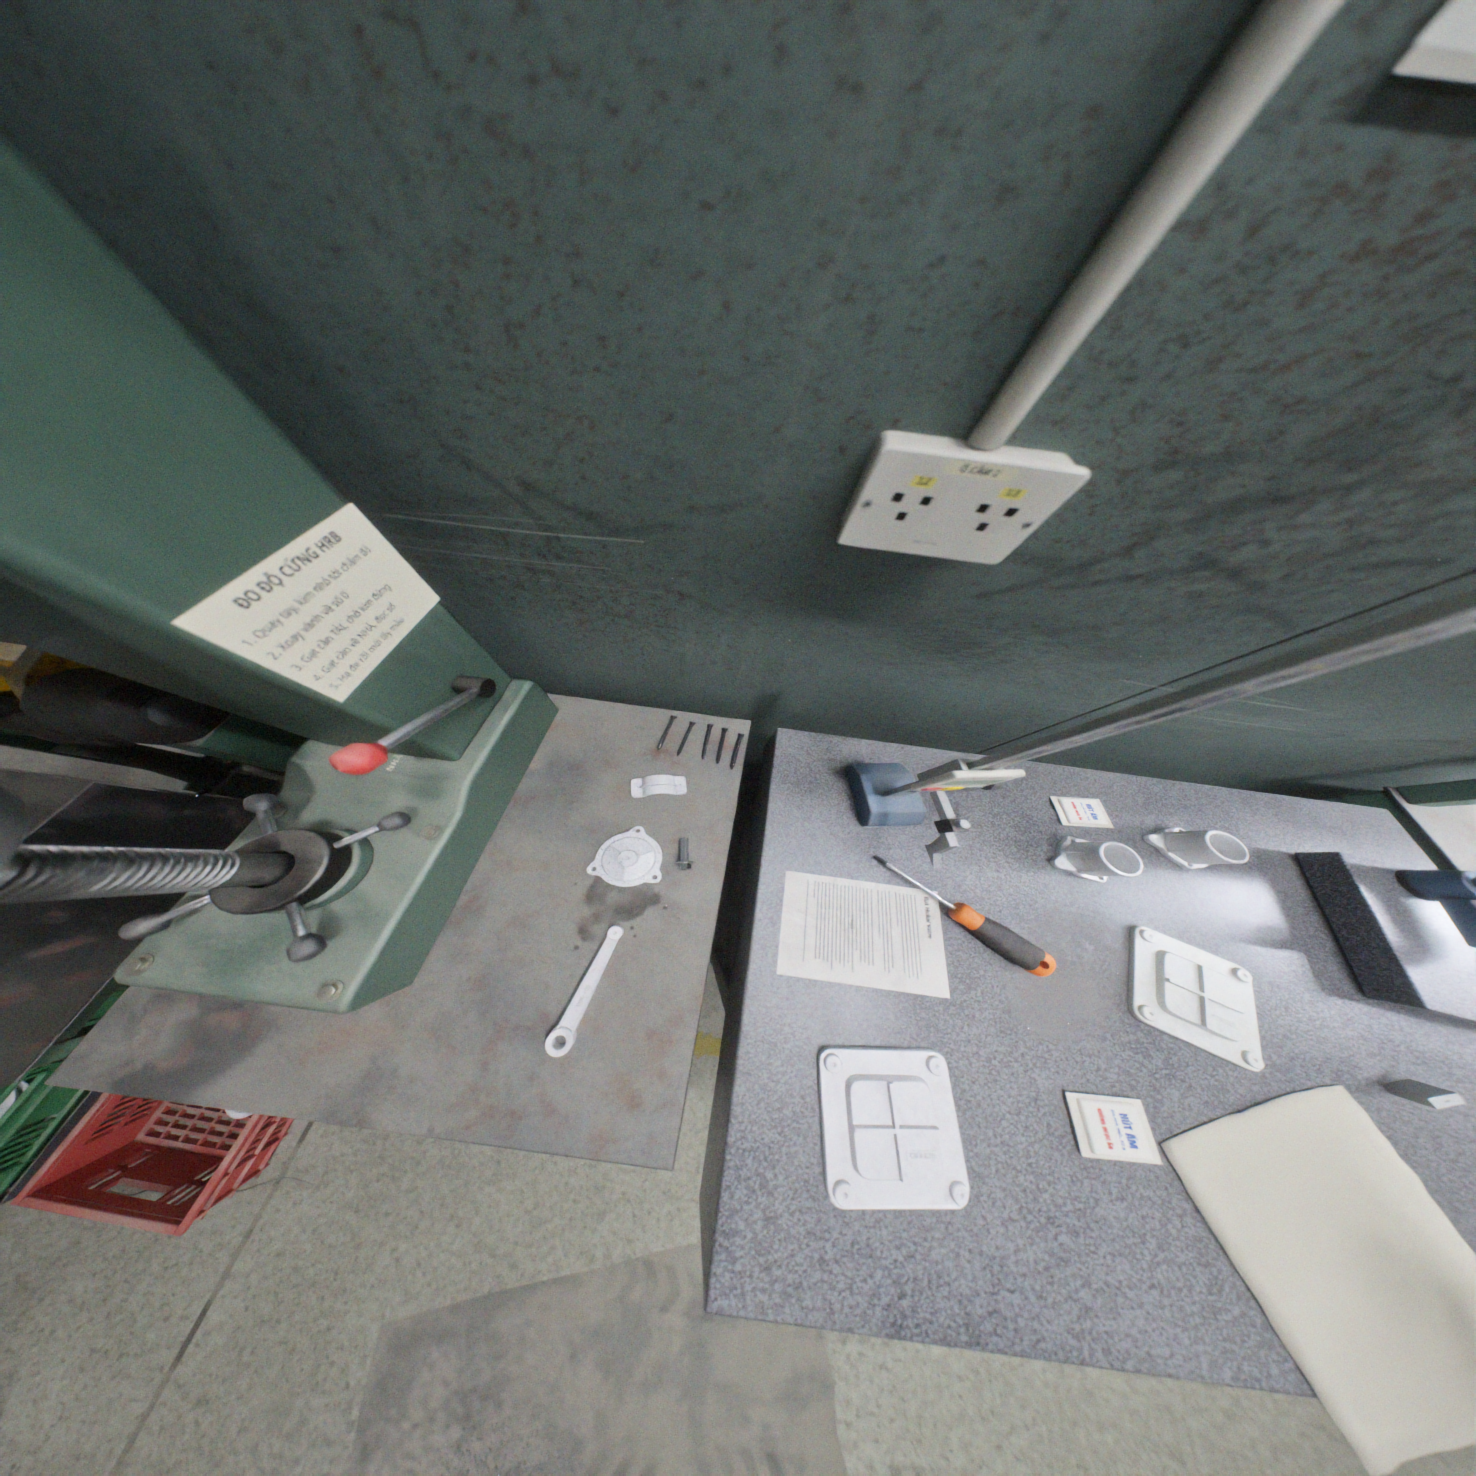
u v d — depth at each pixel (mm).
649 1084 369
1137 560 280
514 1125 347
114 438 153
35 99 151
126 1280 703
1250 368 178
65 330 138
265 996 315
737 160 143
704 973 422
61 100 150
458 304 193
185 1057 356
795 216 154
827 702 569
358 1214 764
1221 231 144
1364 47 112
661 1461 642
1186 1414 704
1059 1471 663
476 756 426
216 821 555
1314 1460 687
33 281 130
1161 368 182
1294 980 401
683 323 189
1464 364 168
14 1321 672
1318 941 425
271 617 218
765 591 361
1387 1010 391
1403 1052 372
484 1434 644
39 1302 684
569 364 211
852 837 453
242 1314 692
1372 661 346
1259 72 109
